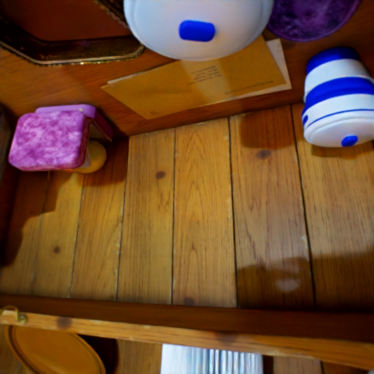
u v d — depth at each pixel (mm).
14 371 538
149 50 367
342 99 317
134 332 277
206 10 177
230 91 445
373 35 342
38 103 486
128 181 567
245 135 496
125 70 405
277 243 423
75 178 626
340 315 332
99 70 405
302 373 363
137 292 488
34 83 433
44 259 592
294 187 438
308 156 443
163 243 496
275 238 427
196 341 252
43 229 618
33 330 476
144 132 585
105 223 558
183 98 464
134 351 459
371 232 380
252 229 444
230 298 426
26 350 493
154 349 447
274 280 410
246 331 245
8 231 661
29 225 639
